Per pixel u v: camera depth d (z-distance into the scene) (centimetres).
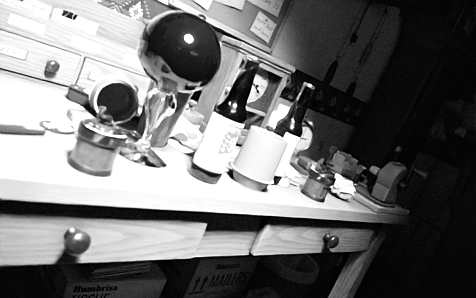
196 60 65.1
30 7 91.4
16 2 89.3
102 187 55.0
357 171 132.2
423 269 291.3
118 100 88.8
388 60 208.5
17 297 89.0
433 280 165.1
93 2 107.5
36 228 53.5
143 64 67.0
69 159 57.4
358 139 211.9
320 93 184.9
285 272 167.0
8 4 88.4
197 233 73.1
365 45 191.6
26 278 118.8
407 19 200.0
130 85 80.4
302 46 165.8
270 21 148.6
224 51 112.9
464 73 247.9
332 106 194.5
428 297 164.9
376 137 205.8
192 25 65.3
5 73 88.6
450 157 291.7
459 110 289.1
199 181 74.0
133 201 59.1
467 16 187.1
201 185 72.3
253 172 80.9
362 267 127.8
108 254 62.6
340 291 130.6
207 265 133.9
